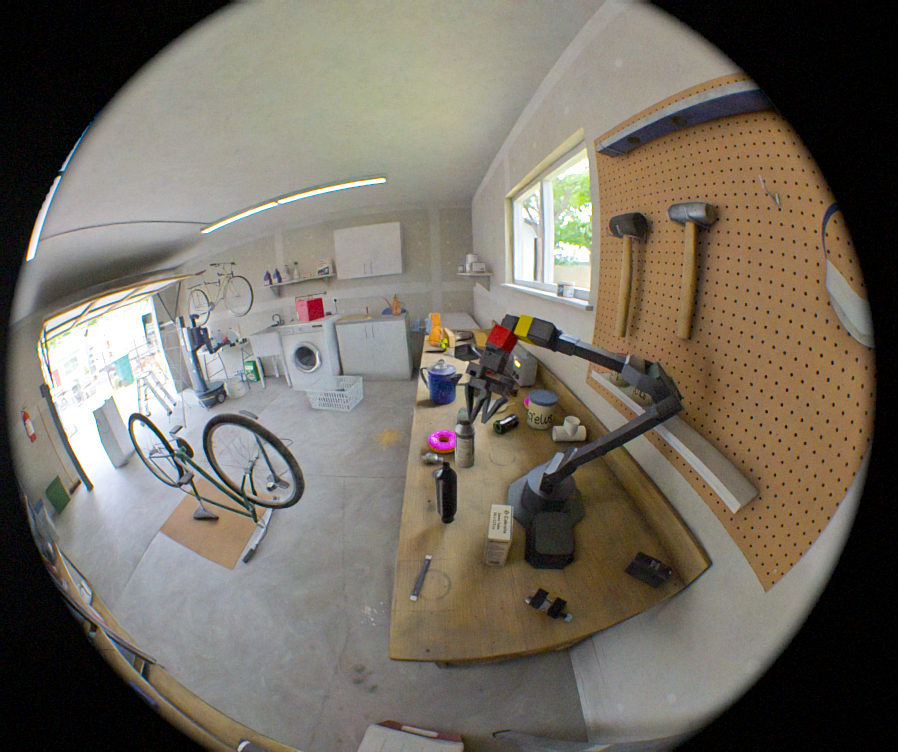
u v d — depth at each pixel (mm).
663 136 253
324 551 1288
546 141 816
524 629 321
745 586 133
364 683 595
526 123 936
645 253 470
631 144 339
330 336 3247
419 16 238
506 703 495
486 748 272
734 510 185
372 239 3010
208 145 659
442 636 323
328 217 3100
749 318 219
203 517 1295
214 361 3936
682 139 209
